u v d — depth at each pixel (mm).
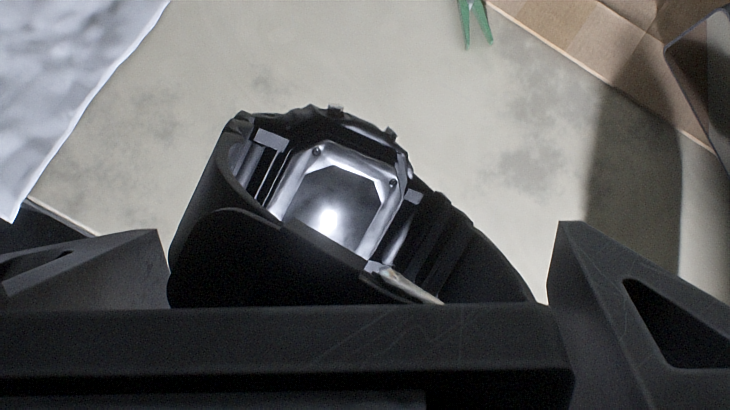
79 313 51
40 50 433
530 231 428
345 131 127
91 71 429
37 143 419
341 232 134
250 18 447
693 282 427
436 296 137
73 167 421
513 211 430
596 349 86
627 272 91
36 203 419
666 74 450
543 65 452
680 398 71
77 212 416
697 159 444
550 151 440
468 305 50
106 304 85
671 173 441
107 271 85
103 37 435
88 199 418
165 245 415
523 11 454
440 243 140
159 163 424
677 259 430
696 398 71
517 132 441
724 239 434
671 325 86
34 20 437
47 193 417
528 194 433
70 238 1293
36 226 1295
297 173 124
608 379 82
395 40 449
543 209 432
